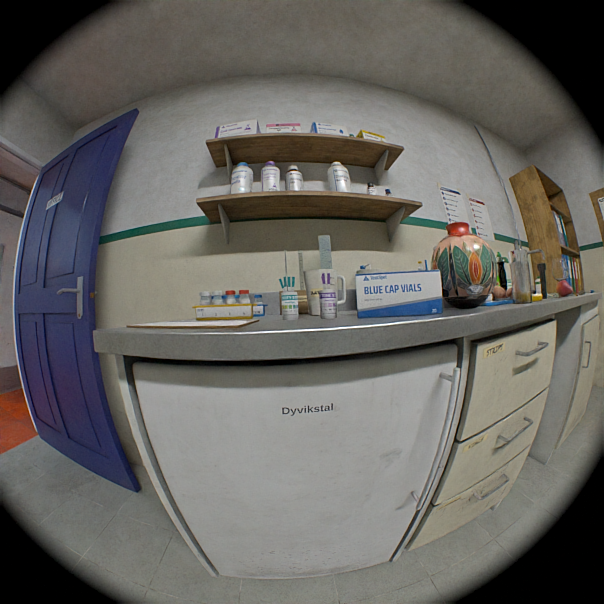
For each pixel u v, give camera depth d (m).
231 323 0.336
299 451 0.280
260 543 0.265
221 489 0.271
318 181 0.900
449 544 0.250
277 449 0.279
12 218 1.002
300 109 0.919
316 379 0.285
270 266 0.878
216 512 0.268
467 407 0.282
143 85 0.773
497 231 0.937
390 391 0.288
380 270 0.590
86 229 0.624
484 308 0.341
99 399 0.597
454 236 0.369
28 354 0.635
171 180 0.879
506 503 0.278
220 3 0.305
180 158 0.885
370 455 0.283
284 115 0.913
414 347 0.323
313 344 0.251
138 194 0.871
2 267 0.965
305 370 0.286
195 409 0.278
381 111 0.940
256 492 0.273
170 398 0.277
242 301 0.555
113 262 0.854
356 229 0.896
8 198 0.880
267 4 0.352
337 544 0.269
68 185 0.655
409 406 0.288
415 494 0.269
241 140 0.709
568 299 0.281
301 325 0.303
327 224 0.892
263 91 0.920
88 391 0.600
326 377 0.286
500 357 0.283
